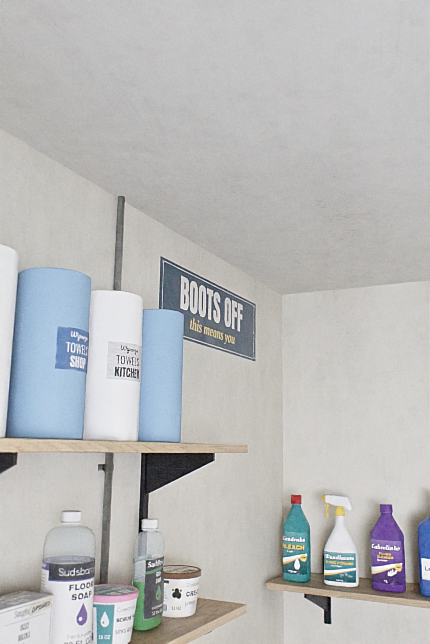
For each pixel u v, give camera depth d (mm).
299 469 2309
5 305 942
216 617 1363
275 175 1391
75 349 1062
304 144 1248
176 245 1764
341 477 2236
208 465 1833
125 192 1497
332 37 923
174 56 974
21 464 1188
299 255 1960
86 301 1099
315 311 2389
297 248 1893
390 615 2084
